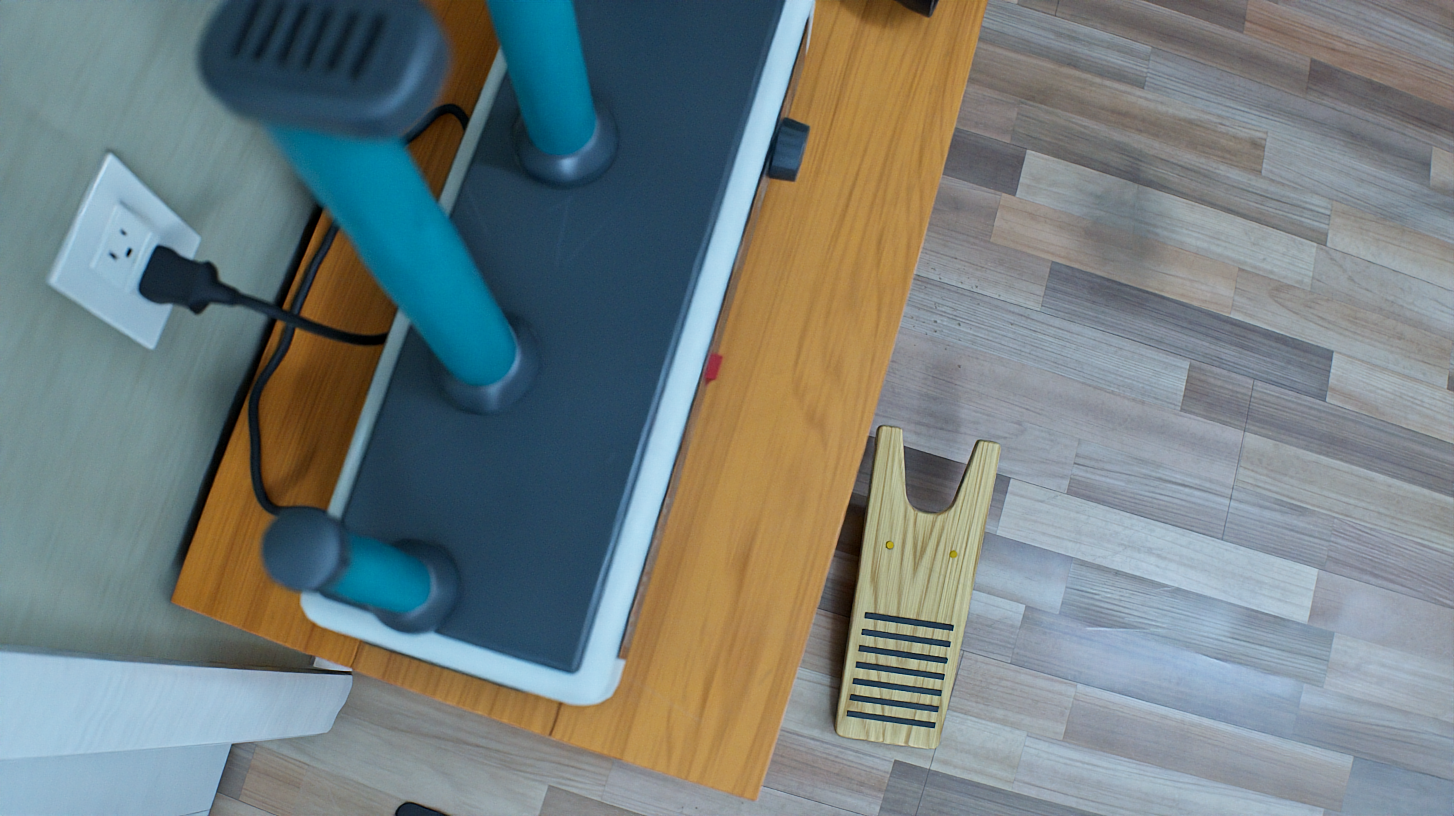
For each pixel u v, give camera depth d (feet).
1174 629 3.752
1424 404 3.935
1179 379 3.956
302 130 1.084
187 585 2.323
